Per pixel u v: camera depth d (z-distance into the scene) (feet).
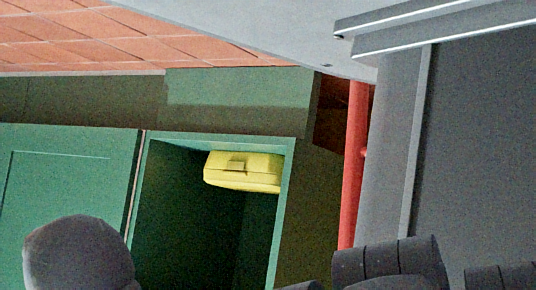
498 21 1.056
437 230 1.085
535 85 0.993
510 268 0.317
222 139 5.141
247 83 5.235
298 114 4.946
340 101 5.929
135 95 5.908
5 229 6.191
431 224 1.097
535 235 0.947
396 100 1.215
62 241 0.301
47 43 5.534
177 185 5.792
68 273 0.297
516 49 1.031
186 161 5.861
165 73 5.697
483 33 1.085
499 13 1.058
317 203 5.059
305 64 1.679
